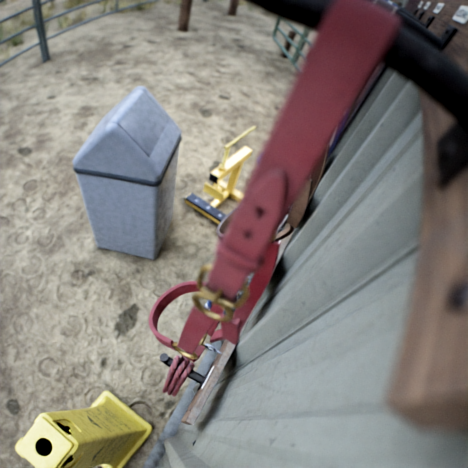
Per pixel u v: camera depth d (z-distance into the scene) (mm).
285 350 411
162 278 1626
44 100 1859
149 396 1494
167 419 1482
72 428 632
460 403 51
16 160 1693
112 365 1501
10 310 1488
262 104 2104
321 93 77
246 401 471
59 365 1467
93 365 1489
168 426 1475
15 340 1461
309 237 632
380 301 201
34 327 1488
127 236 1446
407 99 259
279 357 404
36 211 1625
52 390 1438
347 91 71
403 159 273
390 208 196
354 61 60
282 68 2359
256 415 381
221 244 164
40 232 1599
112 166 980
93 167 996
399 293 178
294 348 359
